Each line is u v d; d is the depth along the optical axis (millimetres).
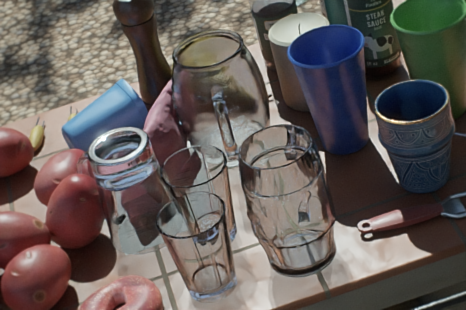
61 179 1427
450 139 1314
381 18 1495
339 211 1358
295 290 1270
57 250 1328
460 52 1392
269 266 1309
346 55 1426
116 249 1389
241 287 1292
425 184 1340
